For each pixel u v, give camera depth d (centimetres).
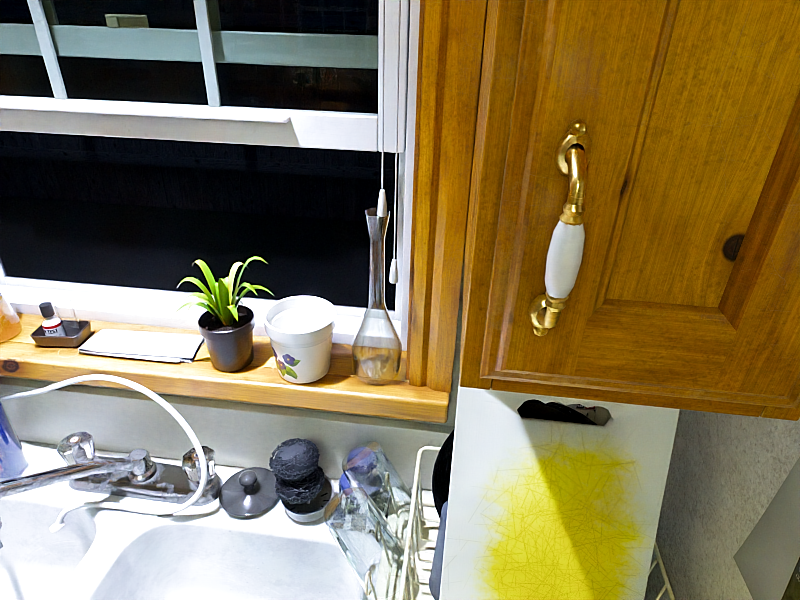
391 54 63.2
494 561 58.7
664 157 27.4
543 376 34.8
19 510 82.5
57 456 88.6
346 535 76.7
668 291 31.0
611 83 25.3
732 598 48.2
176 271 89.2
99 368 78.5
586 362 33.1
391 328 85.6
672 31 24.5
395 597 67.8
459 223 62.5
